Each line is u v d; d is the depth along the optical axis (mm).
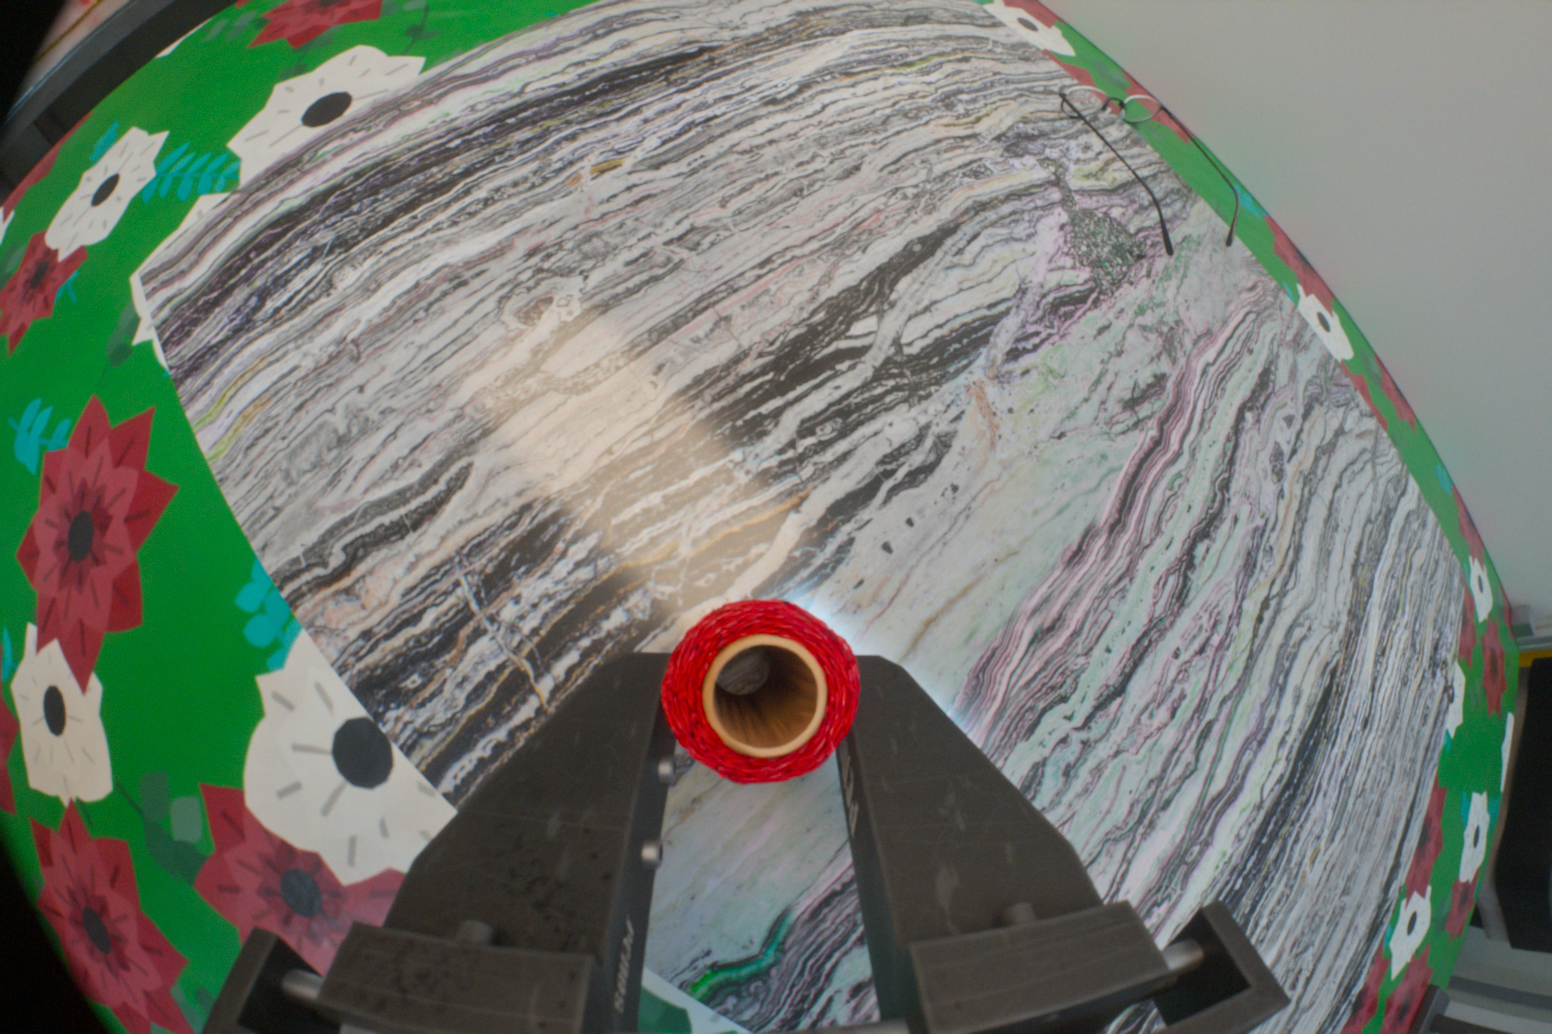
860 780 90
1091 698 205
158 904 67
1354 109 288
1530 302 269
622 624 160
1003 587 206
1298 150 341
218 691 105
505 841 64
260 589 120
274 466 130
